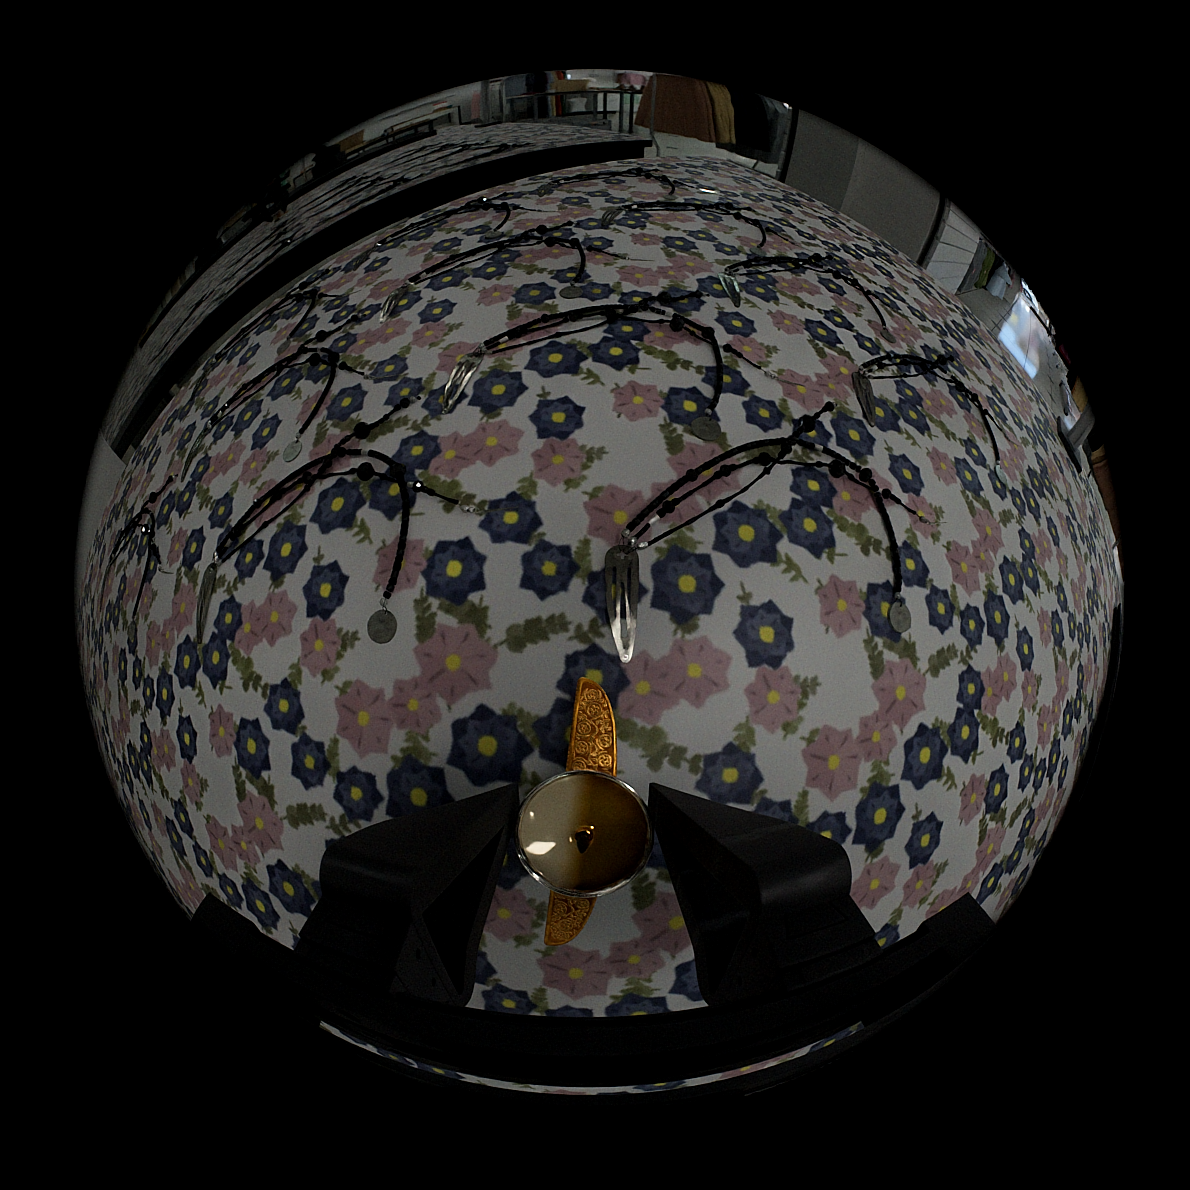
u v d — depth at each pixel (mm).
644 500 180
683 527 176
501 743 150
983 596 168
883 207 585
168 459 200
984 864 121
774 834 72
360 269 255
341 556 172
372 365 210
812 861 58
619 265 239
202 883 111
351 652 159
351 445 191
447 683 157
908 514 181
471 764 147
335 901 50
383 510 179
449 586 168
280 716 149
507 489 182
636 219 268
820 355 215
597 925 128
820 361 213
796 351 214
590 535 175
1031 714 146
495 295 228
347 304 236
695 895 87
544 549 173
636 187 301
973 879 119
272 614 164
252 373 219
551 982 119
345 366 205
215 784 136
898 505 183
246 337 239
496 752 149
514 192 298
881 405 204
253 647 158
